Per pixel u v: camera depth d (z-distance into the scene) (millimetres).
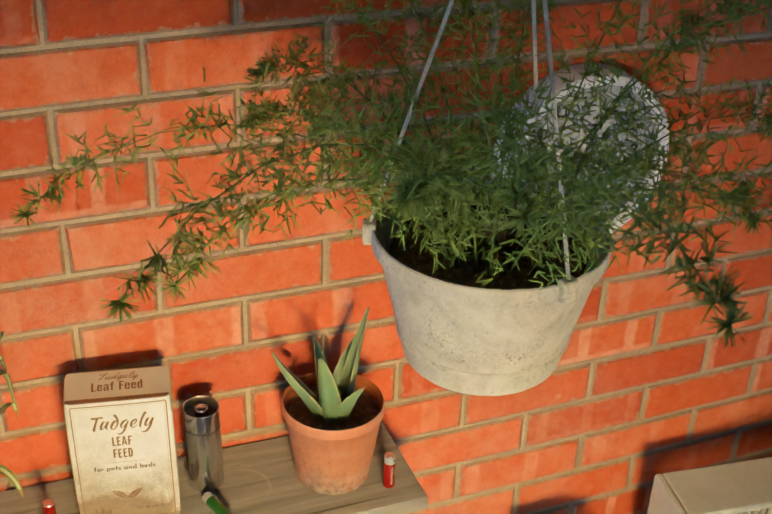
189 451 1414
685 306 1718
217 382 1470
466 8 1133
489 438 1696
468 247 1075
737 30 1502
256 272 1413
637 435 1814
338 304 1480
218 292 1407
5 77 1185
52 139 1240
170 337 1412
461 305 977
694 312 1727
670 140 1033
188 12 1224
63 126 1234
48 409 1398
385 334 1531
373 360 1545
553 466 1777
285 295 1446
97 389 1316
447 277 1008
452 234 943
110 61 1219
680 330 1735
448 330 1004
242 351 1461
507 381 1040
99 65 1216
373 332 1522
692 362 1779
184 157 1304
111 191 1291
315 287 1459
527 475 1765
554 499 1816
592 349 1685
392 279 1024
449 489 1717
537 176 690
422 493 1454
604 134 1044
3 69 1180
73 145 1248
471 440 1685
